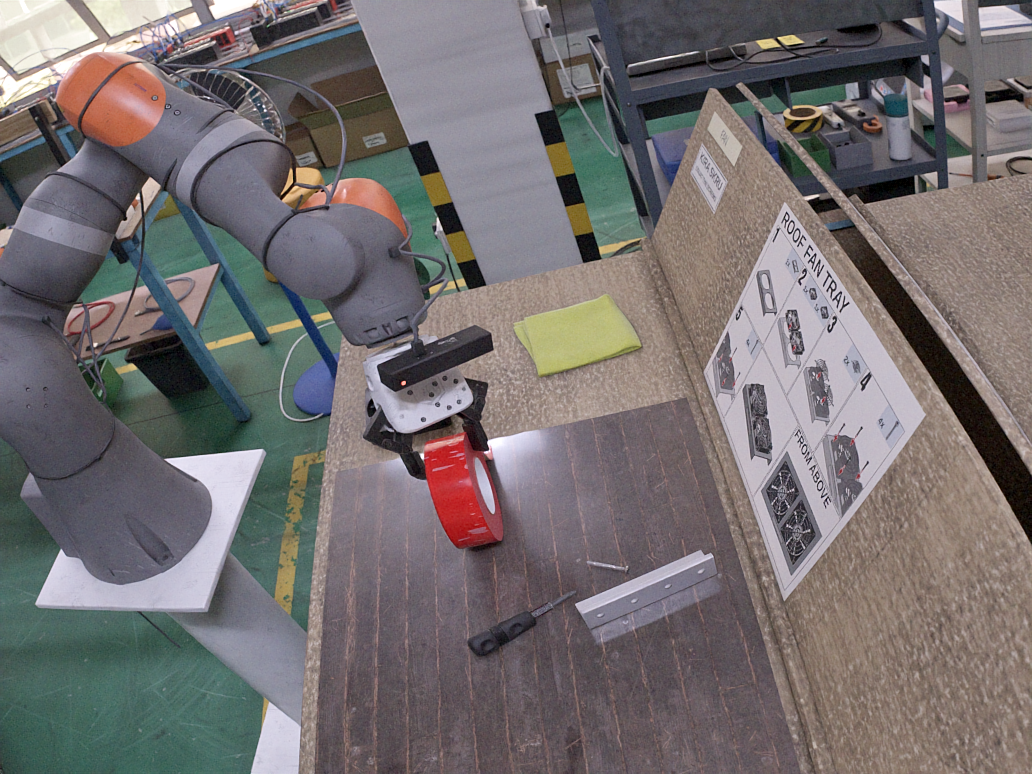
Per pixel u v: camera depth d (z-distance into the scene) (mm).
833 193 1014
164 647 2091
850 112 2470
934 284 1297
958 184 2665
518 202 2282
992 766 539
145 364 2871
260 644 1422
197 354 2574
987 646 587
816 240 962
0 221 4759
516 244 2371
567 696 907
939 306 1211
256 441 2685
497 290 1567
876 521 773
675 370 1289
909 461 740
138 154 969
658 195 2197
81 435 1055
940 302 1214
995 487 629
